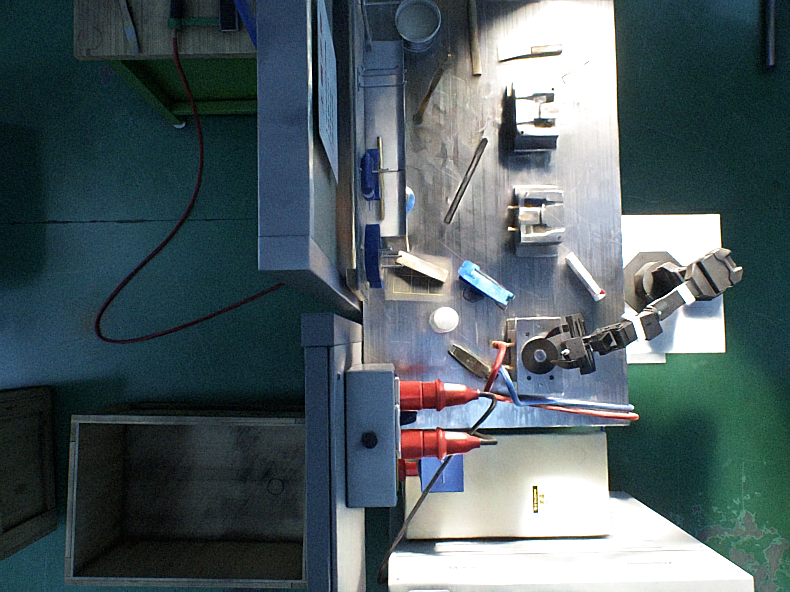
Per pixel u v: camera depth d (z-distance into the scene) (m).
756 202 2.832
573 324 1.724
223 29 1.998
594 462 2.058
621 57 2.863
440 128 2.031
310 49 0.844
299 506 2.702
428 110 2.034
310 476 1.037
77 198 2.824
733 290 2.811
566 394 1.990
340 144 1.416
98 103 2.846
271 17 0.820
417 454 1.507
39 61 2.855
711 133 2.847
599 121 2.034
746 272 2.816
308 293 1.211
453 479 1.885
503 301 1.940
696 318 2.176
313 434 1.040
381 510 2.759
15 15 2.866
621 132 2.846
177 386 2.783
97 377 2.784
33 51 2.857
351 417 1.260
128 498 2.701
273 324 2.798
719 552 2.754
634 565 1.813
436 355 1.995
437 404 1.509
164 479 2.706
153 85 2.454
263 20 0.819
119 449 2.653
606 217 2.018
